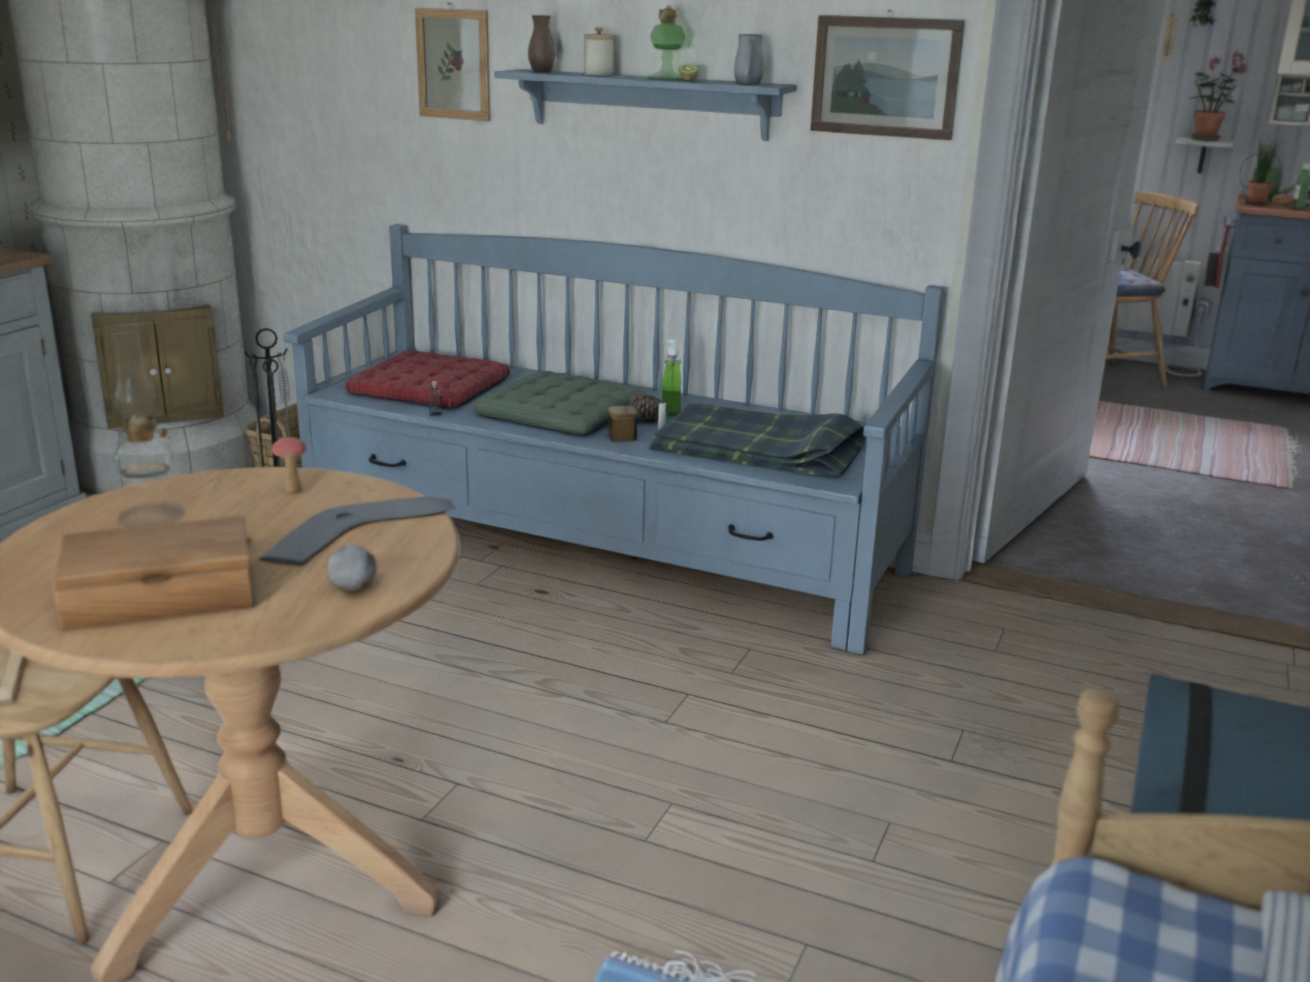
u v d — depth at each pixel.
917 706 3.131
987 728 3.045
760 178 3.652
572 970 2.265
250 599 1.960
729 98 3.594
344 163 4.232
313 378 3.872
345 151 4.214
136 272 3.993
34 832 2.589
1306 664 3.379
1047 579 3.815
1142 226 5.960
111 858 2.519
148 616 1.916
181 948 2.292
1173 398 5.595
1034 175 3.455
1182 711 2.122
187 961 2.262
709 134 3.671
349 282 4.391
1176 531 4.199
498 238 4.017
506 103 3.908
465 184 4.066
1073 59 3.461
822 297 3.637
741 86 3.423
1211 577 3.871
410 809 2.692
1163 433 5.125
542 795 2.750
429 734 2.962
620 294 3.968
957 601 3.677
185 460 4.240
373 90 4.089
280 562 2.117
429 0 3.898
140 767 2.811
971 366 3.569
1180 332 5.976
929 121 3.396
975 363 3.560
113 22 3.729
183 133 3.959
